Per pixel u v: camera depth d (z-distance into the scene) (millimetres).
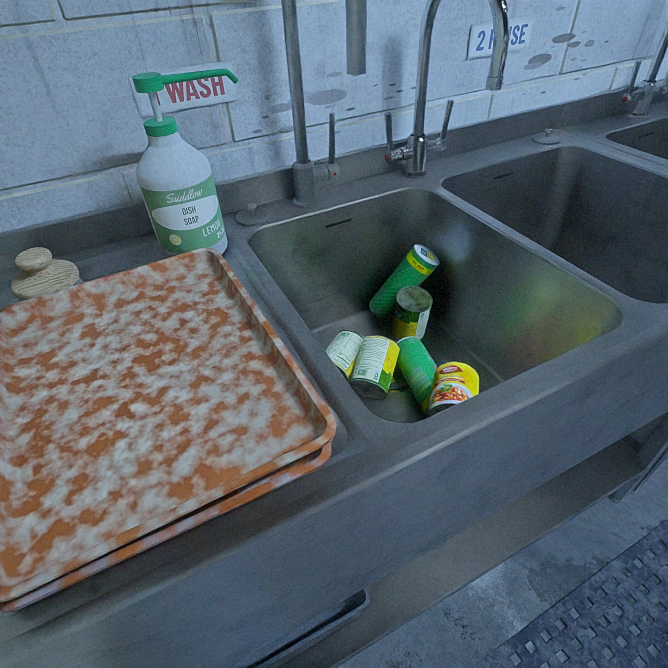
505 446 563
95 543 379
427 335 1003
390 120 865
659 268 978
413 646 1087
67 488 419
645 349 568
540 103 1091
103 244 800
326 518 438
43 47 622
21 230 729
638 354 567
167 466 432
